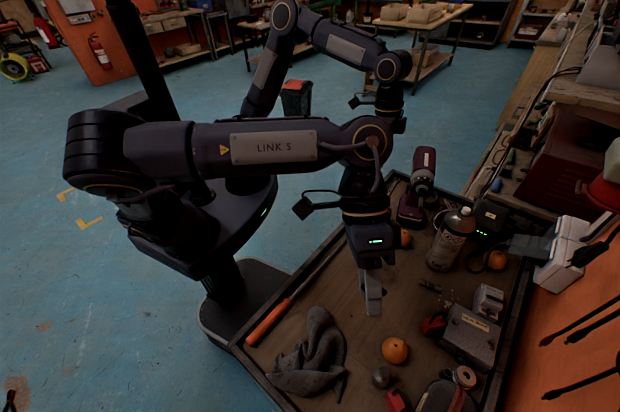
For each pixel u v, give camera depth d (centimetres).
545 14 449.5
